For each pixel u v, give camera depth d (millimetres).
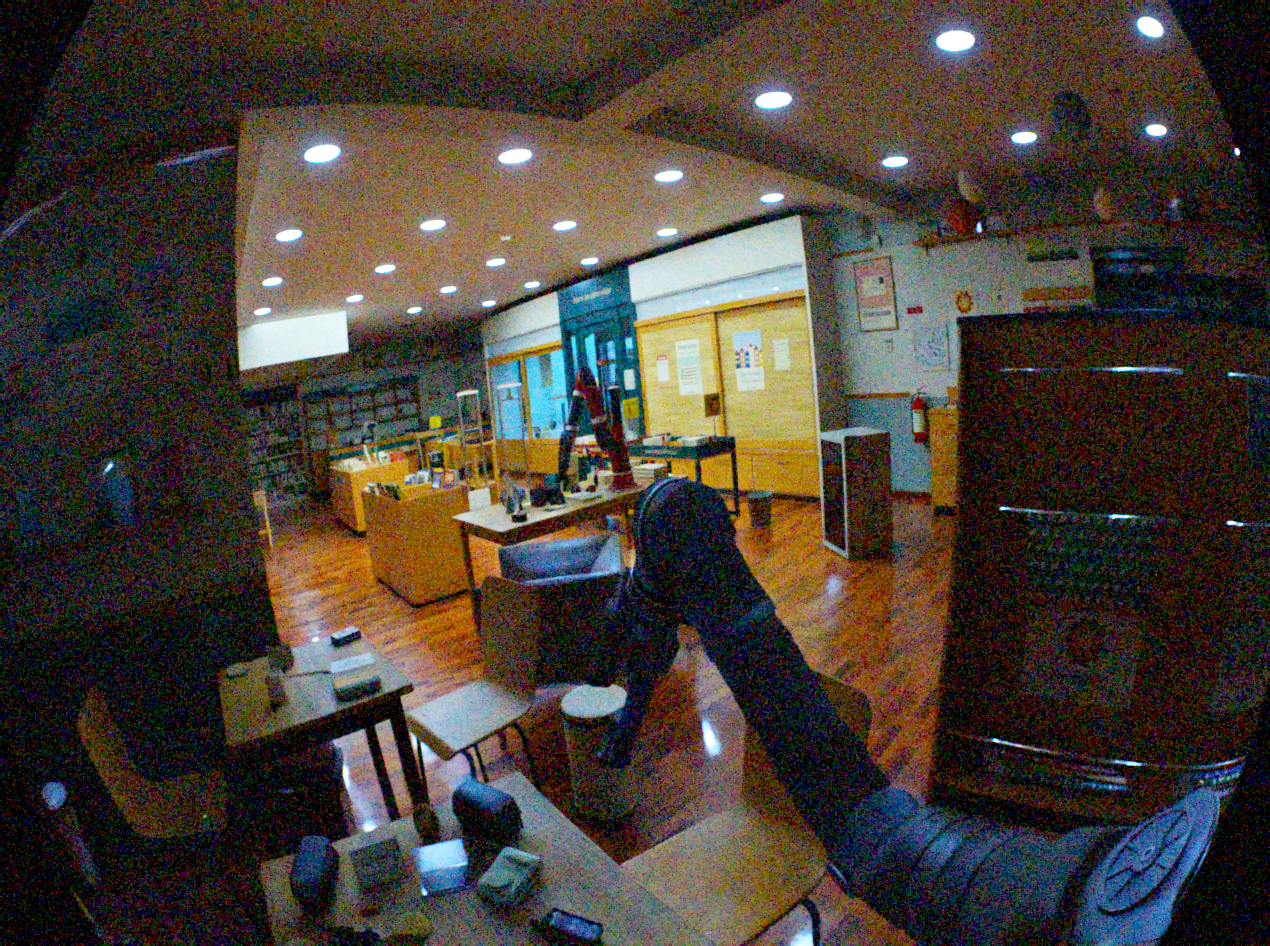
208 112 1697
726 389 7384
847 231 6227
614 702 2151
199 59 1527
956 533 1773
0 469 1102
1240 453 934
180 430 1825
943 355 5573
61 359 1384
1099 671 1464
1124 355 1318
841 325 6518
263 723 1421
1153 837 136
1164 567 1246
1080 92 2436
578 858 954
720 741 2582
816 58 2720
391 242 5293
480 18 2082
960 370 1773
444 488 5194
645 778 2391
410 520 4741
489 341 11850
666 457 5559
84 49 803
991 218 4836
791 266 6287
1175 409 1176
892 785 2014
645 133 3242
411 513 4746
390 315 9699
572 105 2904
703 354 7526
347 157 3124
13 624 1116
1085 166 3809
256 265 4663
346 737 2813
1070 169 4002
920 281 5643
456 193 4350
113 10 792
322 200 3690
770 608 534
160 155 1624
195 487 1877
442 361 14801
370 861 876
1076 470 1517
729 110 3455
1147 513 1301
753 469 7155
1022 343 1621
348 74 2110
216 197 1848
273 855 1570
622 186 4919
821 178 4494
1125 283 1275
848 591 4007
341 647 1985
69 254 1350
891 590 3868
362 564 6352
